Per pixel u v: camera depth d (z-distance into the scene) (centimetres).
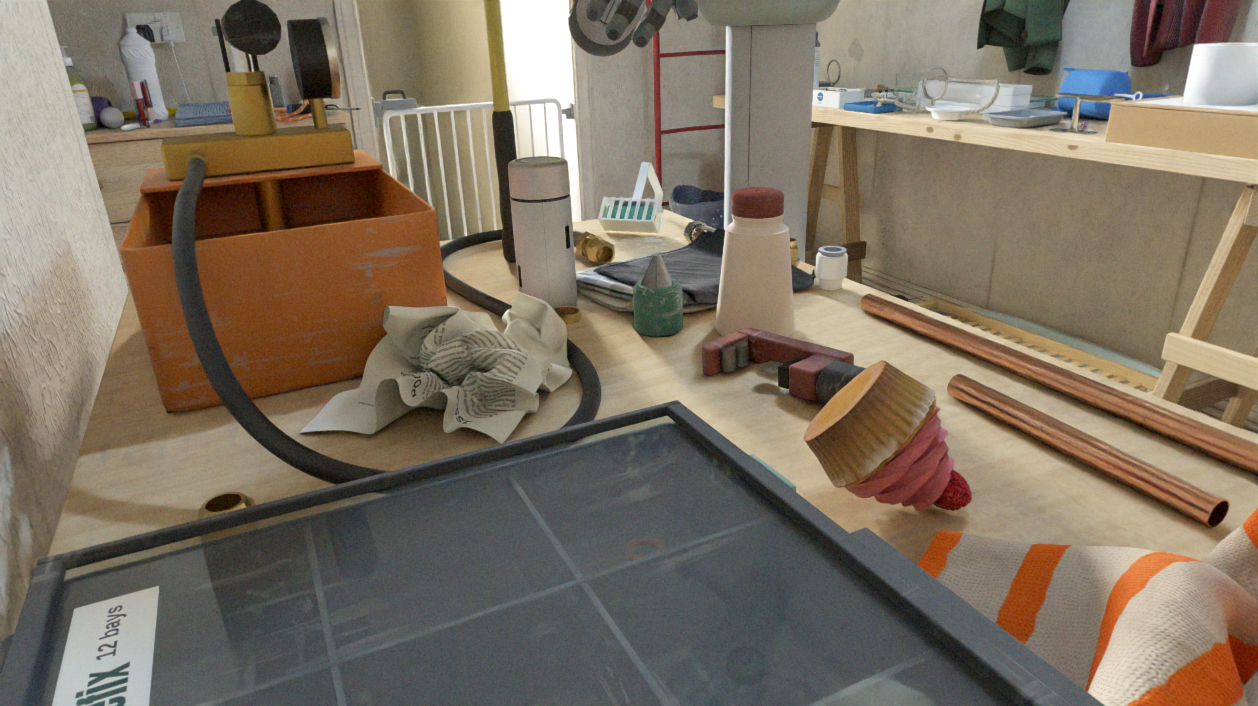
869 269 292.7
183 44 258.9
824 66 294.2
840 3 280.5
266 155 70.7
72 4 243.4
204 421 52.1
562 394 54.0
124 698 22.8
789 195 140.9
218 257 50.8
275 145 70.7
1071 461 43.9
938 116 194.6
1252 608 28.0
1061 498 40.7
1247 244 144.1
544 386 52.3
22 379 52.2
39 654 24.0
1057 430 44.5
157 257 49.3
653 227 91.9
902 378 38.1
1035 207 227.2
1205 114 139.9
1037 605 30.7
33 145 68.6
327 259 53.7
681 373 56.5
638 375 56.5
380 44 672.6
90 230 85.2
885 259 285.4
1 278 52.4
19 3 75.1
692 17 63.6
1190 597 26.0
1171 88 188.6
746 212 58.6
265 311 53.1
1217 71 142.3
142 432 50.9
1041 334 225.4
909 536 38.2
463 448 47.6
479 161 504.0
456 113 531.0
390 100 292.9
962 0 235.5
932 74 250.6
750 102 135.5
